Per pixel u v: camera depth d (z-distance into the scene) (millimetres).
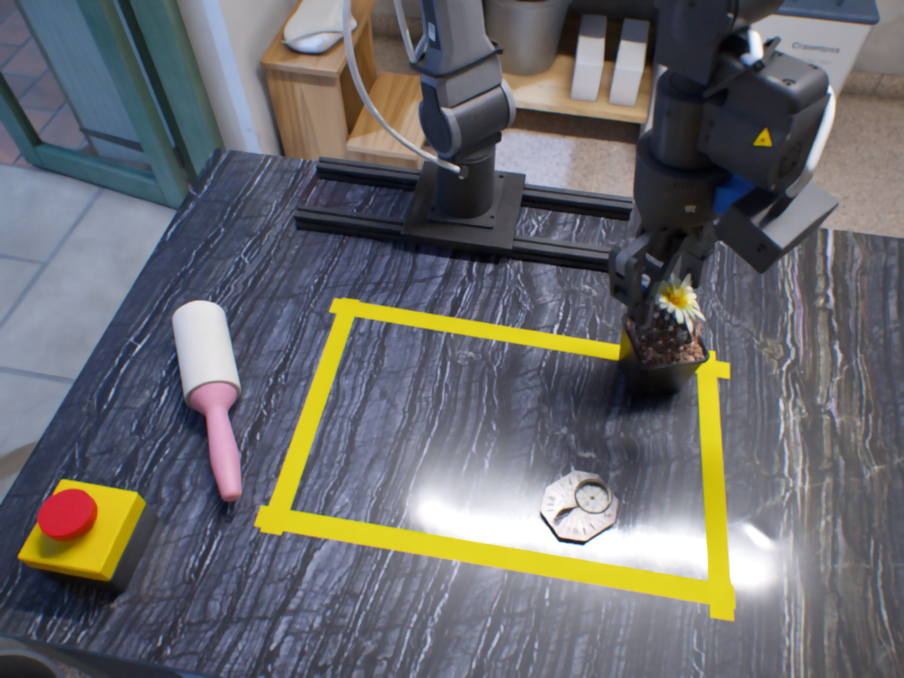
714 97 458
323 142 1736
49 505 553
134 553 597
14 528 623
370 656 566
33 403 1507
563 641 575
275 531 624
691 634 579
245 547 616
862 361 741
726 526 633
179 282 790
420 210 825
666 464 668
